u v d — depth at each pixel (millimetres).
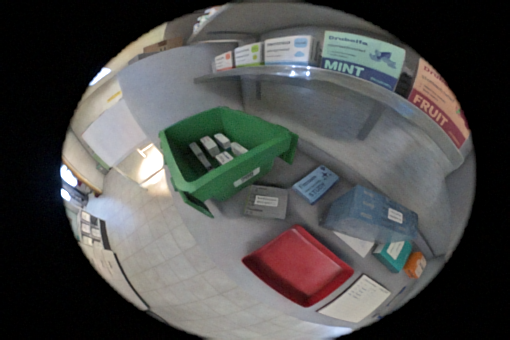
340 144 360
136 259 535
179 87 299
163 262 669
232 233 294
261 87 414
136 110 229
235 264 233
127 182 1306
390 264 150
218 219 318
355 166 363
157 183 1352
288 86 331
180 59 181
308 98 321
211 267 765
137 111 236
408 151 177
